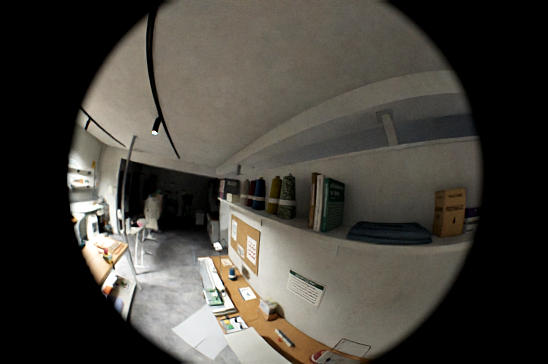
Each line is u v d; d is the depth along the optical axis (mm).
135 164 2874
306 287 547
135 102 386
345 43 224
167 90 455
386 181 382
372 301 225
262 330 393
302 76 483
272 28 218
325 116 637
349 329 188
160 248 1777
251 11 125
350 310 278
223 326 351
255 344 196
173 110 692
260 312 612
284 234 825
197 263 1942
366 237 256
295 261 688
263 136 1217
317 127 710
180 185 5159
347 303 318
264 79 527
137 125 710
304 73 460
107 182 857
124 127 613
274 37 265
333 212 432
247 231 1256
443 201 94
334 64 360
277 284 752
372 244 227
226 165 2301
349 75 395
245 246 1250
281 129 980
